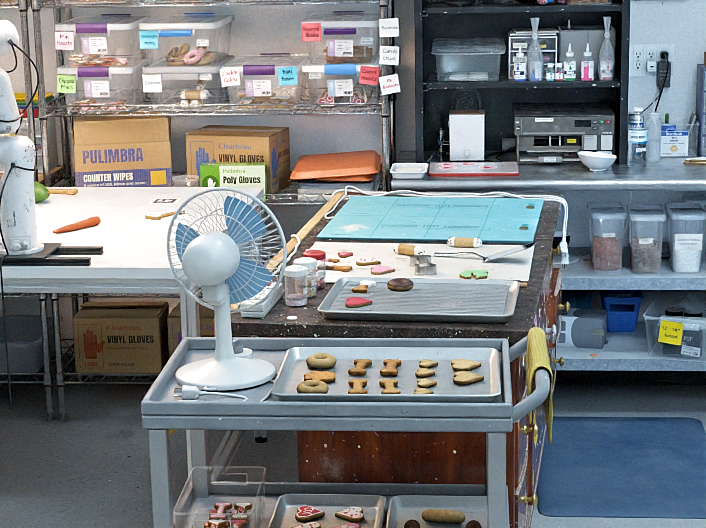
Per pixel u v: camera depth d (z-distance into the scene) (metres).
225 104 5.333
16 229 4.172
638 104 5.690
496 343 3.430
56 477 5.093
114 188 5.244
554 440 5.293
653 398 5.765
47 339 5.582
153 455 3.078
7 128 4.095
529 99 5.689
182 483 5.020
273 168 5.501
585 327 5.471
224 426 3.050
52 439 5.450
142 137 5.501
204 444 3.516
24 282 4.172
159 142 5.518
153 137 5.508
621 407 5.672
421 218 4.707
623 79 5.332
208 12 5.736
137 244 4.395
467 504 3.456
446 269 4.102
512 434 3.618
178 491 4.953
